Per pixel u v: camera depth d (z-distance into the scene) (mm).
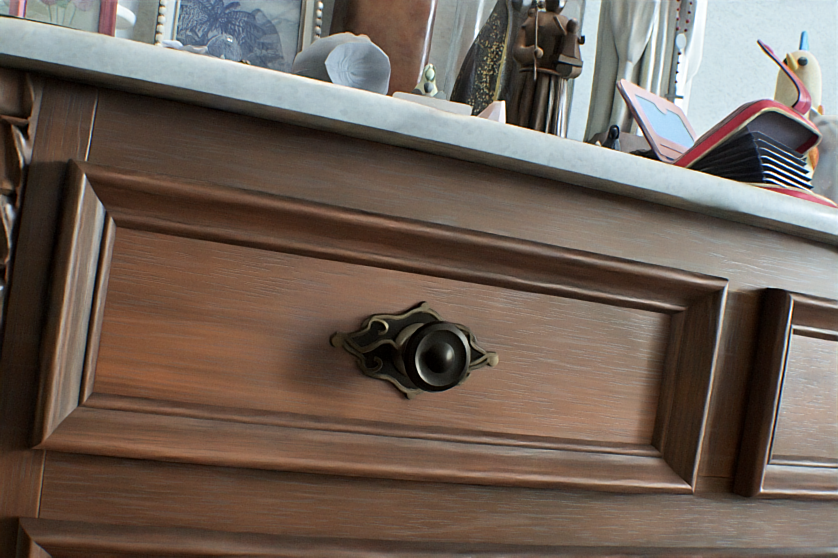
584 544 672
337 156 583
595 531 675
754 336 717
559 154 588
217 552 549
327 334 587
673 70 1120
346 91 536
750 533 732
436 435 612
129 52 489
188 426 551
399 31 1006
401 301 604
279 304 574
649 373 679
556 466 641
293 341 579
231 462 549
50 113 518
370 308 596
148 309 545
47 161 520
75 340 522
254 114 554
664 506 696
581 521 669
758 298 716
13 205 507
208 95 511
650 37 1104
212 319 560
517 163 590
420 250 596
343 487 600
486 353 625
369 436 595
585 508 670
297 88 524
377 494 609
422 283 608
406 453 600
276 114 541
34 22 474
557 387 651
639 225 670
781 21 1352
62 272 506
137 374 546
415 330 605
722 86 1317
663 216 677
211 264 557
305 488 591
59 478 535
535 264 623
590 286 647
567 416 656
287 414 579
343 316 590
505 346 634
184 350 555
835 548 763
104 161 532
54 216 523
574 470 644
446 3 1151
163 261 547
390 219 576
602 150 602
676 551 688
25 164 509
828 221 678
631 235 668
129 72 491
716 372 705
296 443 573
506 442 632
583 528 670
